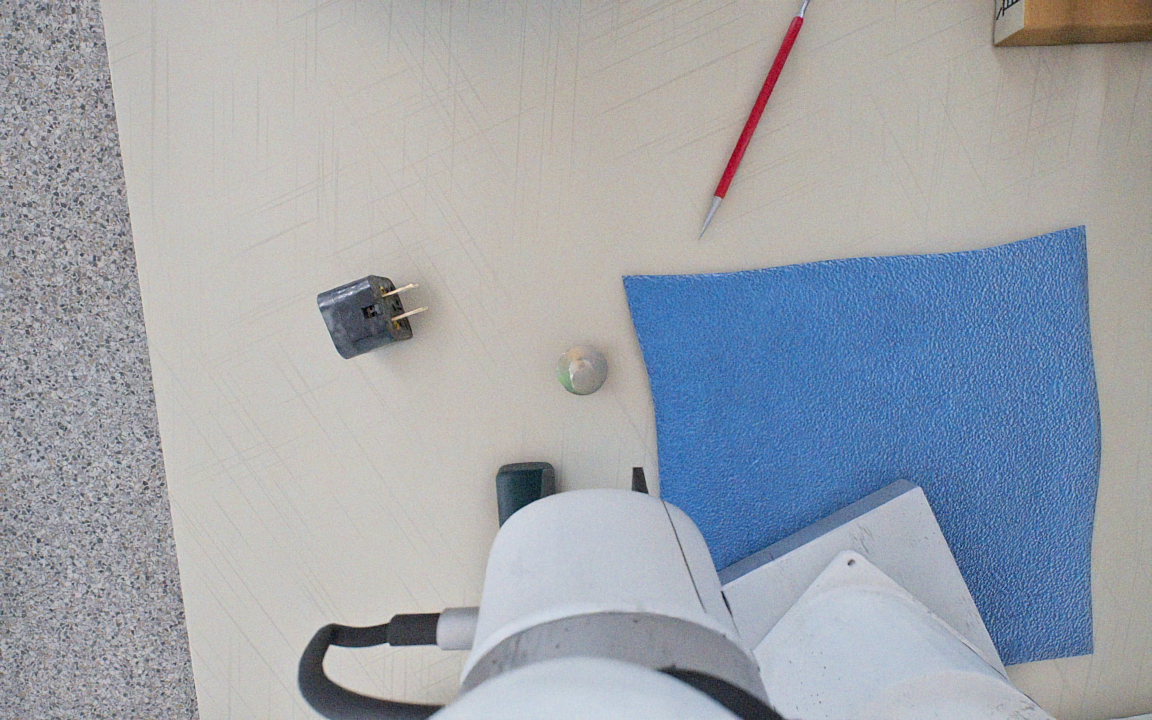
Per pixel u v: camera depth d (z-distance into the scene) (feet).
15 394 3.444
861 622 0.895
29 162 3.291
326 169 0.966
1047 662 1.117
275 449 1.019
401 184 0.972
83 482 3.520
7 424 3.463
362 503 1.036
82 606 3.613
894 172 0.996
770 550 1.035
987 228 1.013
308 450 1.021
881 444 1.041
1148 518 1.088
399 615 0.458
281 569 1.046
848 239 1.008
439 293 0.996
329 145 0.961
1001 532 1.069
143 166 0.956
